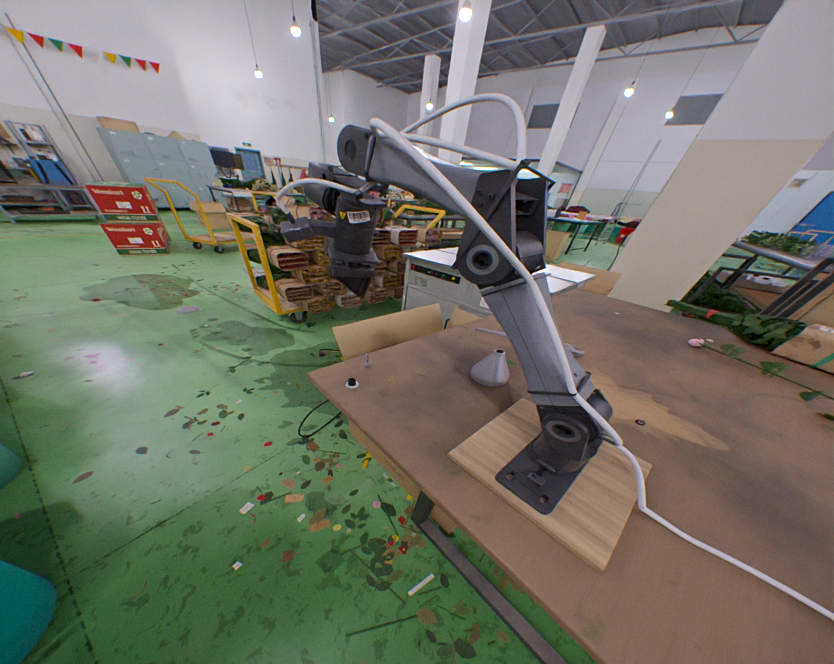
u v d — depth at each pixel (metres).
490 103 16.225
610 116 13.627
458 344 0.718
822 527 0.363
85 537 0.831
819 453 0.479
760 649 0.255
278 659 0.651
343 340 0.915
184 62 8.655
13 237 3.647
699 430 0.506
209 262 3.371
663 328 0.928
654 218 1.862
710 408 0.566
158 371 1.522
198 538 0.851
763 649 0.255
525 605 0.774
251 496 0.975
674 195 1.754
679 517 0.359
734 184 1.596
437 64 12.435
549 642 0.713
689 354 0.774
